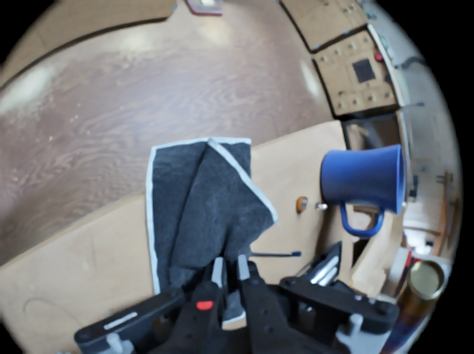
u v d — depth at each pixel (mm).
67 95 678
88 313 108
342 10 741
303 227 202
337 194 190
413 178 958
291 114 1337
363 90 1104
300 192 194
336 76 1279
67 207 753
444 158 684
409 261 324
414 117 936
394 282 417
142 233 128
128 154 881
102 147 816
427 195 1012
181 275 128
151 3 595
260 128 1211
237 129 1136
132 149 887
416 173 1138
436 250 717
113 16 566
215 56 1021
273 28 1218
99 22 553
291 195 187
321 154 208
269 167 171
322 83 1521
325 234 228
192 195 124
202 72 999
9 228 559
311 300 56
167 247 131
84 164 781
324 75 1394
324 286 61
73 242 104
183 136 997
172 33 876
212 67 1022
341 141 233
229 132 1114
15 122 527
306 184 197
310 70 1448
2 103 428
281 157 177
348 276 305
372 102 1075
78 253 106
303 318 65
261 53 1175
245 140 150
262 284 76
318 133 203
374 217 1506
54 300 94
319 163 207
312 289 62
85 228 109
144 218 127
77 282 105
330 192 198
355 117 1698
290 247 195
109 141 829
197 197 123
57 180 717
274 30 1224
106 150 827
